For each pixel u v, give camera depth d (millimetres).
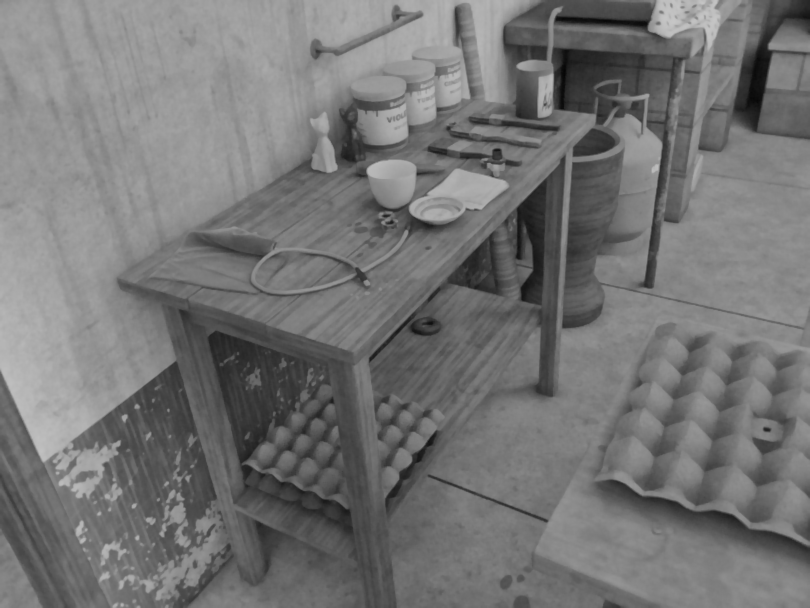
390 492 1444
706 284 2479
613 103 2481
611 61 2662
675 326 959
